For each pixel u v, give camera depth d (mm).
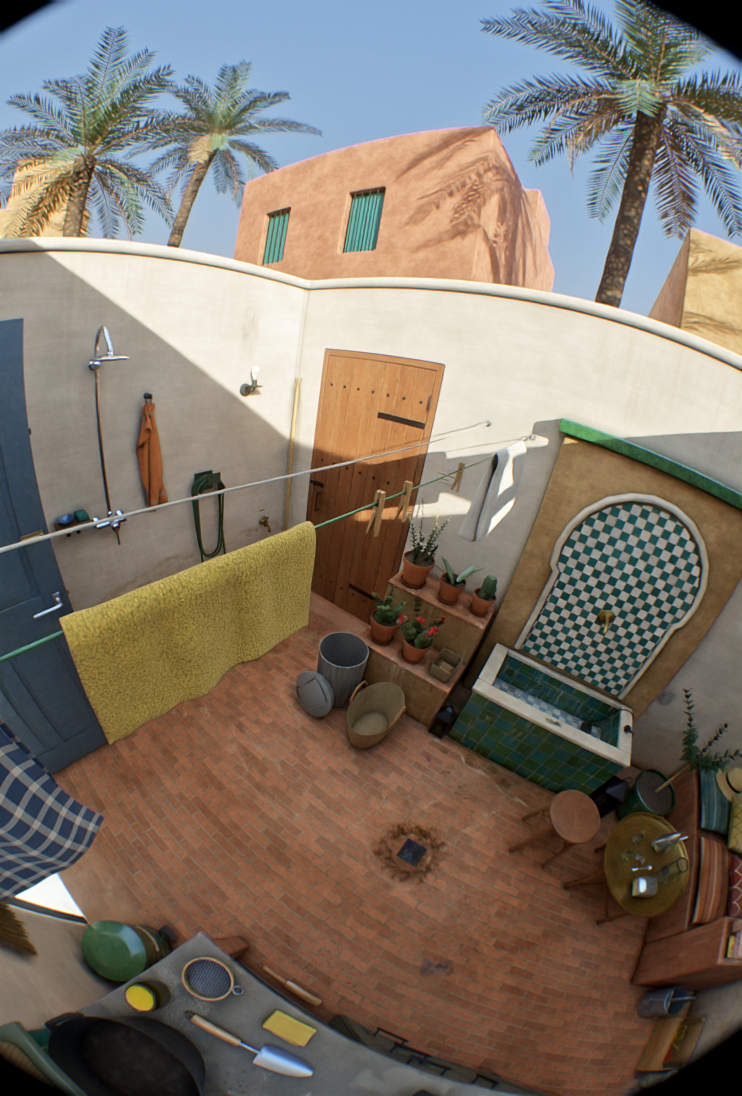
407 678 2014
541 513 1706
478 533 1190
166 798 1375
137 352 1472
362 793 1614
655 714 1572
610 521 1482
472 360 1703
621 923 787
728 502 1045
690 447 1165
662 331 1045
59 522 1448
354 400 2238
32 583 1016
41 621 1079
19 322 645
